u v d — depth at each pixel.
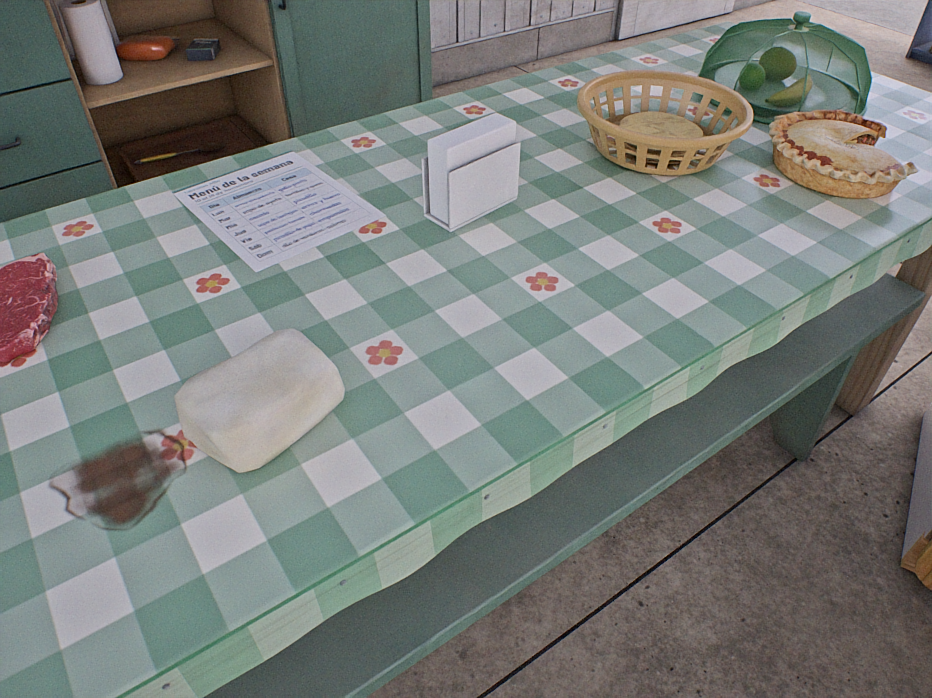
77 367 0.769
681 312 0.849
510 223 0.997
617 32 3.743
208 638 0.542
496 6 3.222
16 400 0.730
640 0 3.683
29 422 0.707
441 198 0.960
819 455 1.625
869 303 1.359
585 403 0.734
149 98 2.527
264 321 0.831
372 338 0.809
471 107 1.299
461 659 1.264
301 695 0.800
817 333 1.290
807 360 1.234
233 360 0.695
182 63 2.147
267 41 2.146
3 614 0.552
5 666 0.520
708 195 1.062
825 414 1.505
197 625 0.549
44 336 0.808
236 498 0.641
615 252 0.944
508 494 0.692
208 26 2.418
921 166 1.146
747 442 1.654
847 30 4.001
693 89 1.211
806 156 1.051
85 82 2.036
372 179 1.091
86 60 1.968
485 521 0.981
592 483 1.031
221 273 0.903
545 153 1.161
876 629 1.305
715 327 0.828
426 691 1.221
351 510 0.632
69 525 0.616
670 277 0.903
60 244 0.952
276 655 0.835
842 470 1.592
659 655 1.271
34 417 0.713
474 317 0.839
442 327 0.825
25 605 0.558
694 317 0.842
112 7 2.288
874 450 1.636
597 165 1.131
